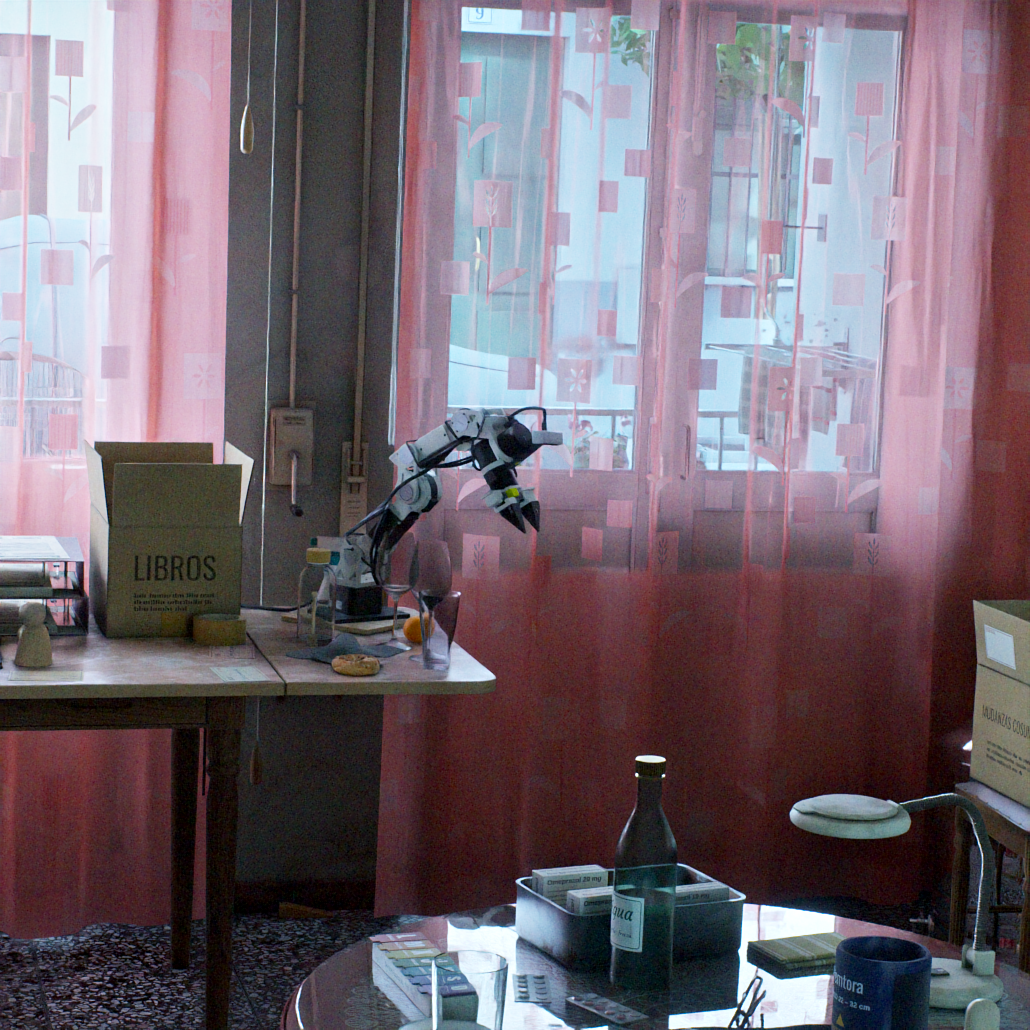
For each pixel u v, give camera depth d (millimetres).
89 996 5086
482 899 5588
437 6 5401
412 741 5592
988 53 5726
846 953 2626
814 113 5612
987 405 5824
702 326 5801
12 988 5116
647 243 5741
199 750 5236
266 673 4634
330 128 5501
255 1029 4930
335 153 5512
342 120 5505
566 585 5654
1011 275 5767
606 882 3094
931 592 5774
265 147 5473
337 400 5591
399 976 2875
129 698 4589
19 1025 4900
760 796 5716
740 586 5708
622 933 2896
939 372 5695
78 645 4830
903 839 5828
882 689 5798
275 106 5466
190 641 4915
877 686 5806
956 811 5308
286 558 5613
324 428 5592
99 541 5041
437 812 5622
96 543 5098
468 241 5450
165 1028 4915
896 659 5774
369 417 5614
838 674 5819
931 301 5658
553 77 5410
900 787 5811
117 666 4644
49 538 5160
